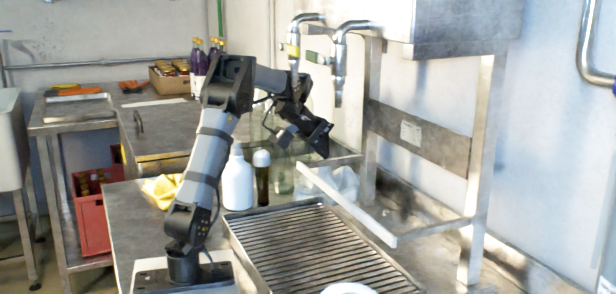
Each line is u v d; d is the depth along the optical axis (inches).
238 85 38.98
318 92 68.25
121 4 110.86
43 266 103.14
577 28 31.96
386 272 38.20
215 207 51.70
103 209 90.50
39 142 80.46
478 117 34.33
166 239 45.38
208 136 38.58
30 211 110.77
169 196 52.55
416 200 49.38
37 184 114.33
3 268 102.39
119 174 103.07
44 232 116.73
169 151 60.80
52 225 84.96
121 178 103.48
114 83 111.50
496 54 32.38
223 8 105.58
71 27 108.13
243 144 64.29
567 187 34.13
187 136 66.53
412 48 29.68
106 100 95.68
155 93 102.07
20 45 105.20
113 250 43.54
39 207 115.93
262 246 41.76
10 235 114.55
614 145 30.69
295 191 54.44
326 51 64.52
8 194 112.44
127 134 67.29
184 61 119.98
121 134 76.00
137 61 113.63
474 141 34.98
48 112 87.12
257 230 44.39
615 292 25.31
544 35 34.27
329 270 38.46
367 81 47.03
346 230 44.44
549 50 34.06
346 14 35.08
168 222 37.04
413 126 41.13
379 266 38.93
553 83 34.10
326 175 53.51
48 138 112.53
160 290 36.80
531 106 36.02
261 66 43.14
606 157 31.27
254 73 40.62
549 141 34.99
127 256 42.60
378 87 47.23
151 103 93.44
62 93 98.94
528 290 37.63
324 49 64.96
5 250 109.11
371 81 46.73
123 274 40.02
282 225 45.30
